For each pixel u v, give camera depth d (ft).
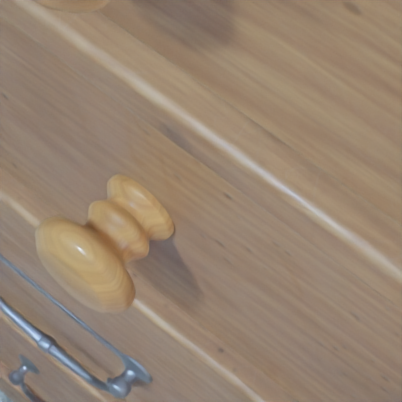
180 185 1.190
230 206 1.138
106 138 1.237
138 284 1.568
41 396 3.170
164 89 0.988
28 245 1.874
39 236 1.248
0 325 2.710
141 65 0.999
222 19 0.866
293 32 0.809
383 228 0.934
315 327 1.231
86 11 0.733
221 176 1.007
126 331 1.852
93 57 1.008
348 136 0.868
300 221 0.963
